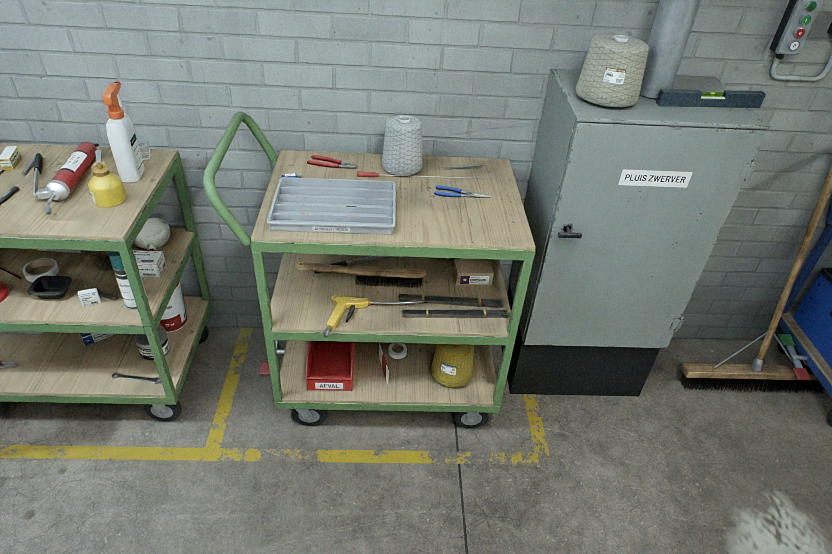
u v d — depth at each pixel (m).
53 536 1.772
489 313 1.841
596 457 2.094
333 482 1.961
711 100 1.642
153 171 1.819
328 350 2.138
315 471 1.989
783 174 2.086
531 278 1.997
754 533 1.901
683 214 1.749
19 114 1.887
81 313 1.761
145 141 1.874
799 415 2.295
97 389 1.954
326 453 2.045
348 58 1.798
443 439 2.117
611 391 2.300
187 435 2.071
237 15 1.713
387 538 1.824
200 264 2.206
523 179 2.076
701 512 1.951
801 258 2.095
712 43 1.793
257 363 2.347
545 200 1.848
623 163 1.638
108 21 1.716
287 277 1.944
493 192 1.796
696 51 1.808
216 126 1.927
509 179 1.863
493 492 1.966
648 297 1.954
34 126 1.913
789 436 2.213
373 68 1.819
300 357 2.114
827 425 2.264
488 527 1.870
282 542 1.796
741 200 2.151
